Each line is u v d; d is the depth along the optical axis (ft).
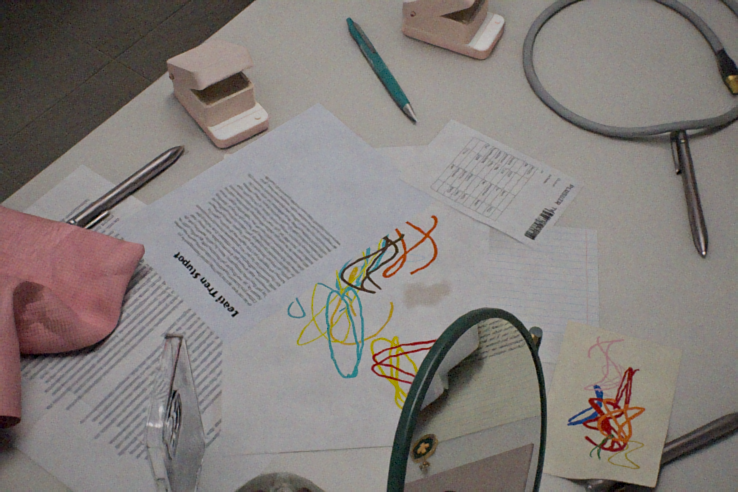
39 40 7.218
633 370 2.896
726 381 2.882
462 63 3.543
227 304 2.999
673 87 3.488
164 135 3.355
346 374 2.879
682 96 3.466
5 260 2.984
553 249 3.119
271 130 3.371
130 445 2.762
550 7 3.658
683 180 3.242
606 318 2.990
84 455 2.746
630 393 2.857
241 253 3.098
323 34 3.614
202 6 7.421
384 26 3.639
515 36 3.616
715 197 3.234
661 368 2.900
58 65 7.091
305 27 3.632
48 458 2.741
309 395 2.843
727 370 2.901
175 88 3.401
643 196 3.234
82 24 7.308
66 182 3.244
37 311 2.845
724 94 3.472
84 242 3.019
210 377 2.873
